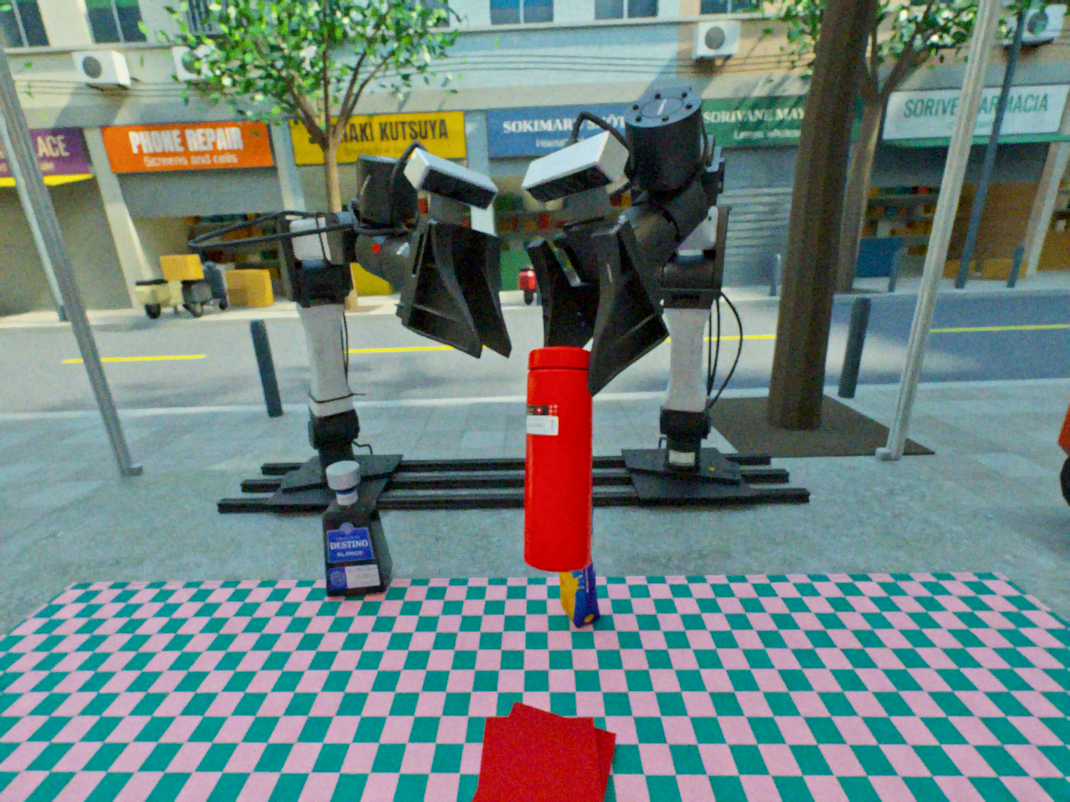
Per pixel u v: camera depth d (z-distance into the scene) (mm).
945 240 846
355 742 464
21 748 470
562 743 435
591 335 448
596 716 479
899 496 844
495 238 469
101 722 493
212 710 501
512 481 921
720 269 663
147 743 470
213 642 588
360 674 536
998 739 444
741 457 970
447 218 455
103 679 543
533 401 375
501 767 417
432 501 857
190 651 576
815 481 904
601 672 527
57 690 531
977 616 582
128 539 807
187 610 642
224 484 982
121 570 729
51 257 902
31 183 867
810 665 526
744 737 454
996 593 616
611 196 456
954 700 481
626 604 622
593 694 502
